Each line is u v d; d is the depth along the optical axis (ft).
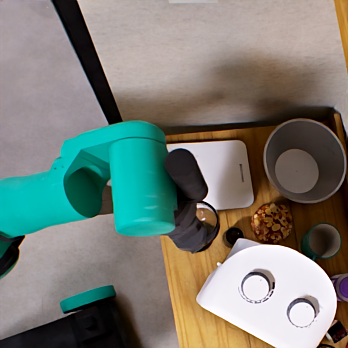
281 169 3.047
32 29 5.298
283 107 3.042
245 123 3.211
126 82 2.310
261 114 3.095
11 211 1.475
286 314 2.057
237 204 2.907
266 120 3.229
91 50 1.972
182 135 2.905
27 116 5.209
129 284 5.367
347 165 3.062
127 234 1.467
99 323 4.601
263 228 2.952
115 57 2.061
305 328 2.081
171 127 3.029
